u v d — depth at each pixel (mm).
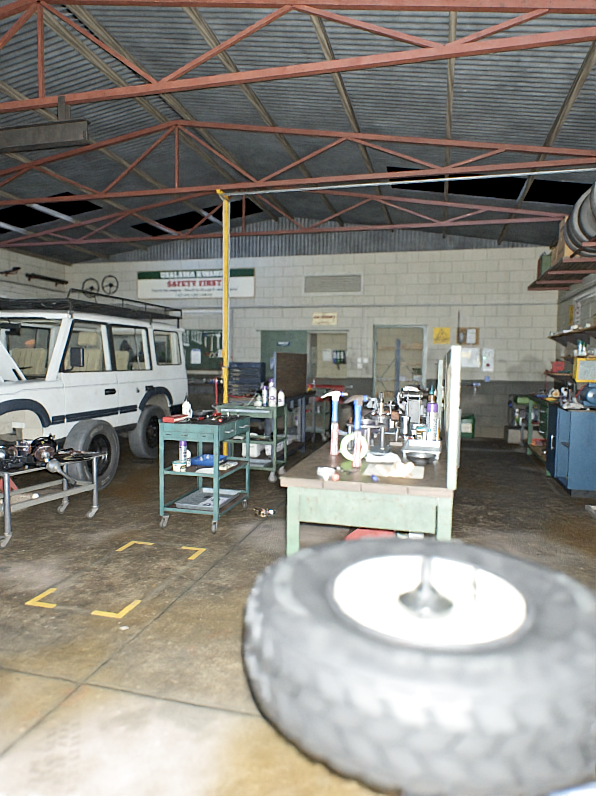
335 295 10506
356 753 888
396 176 5716
